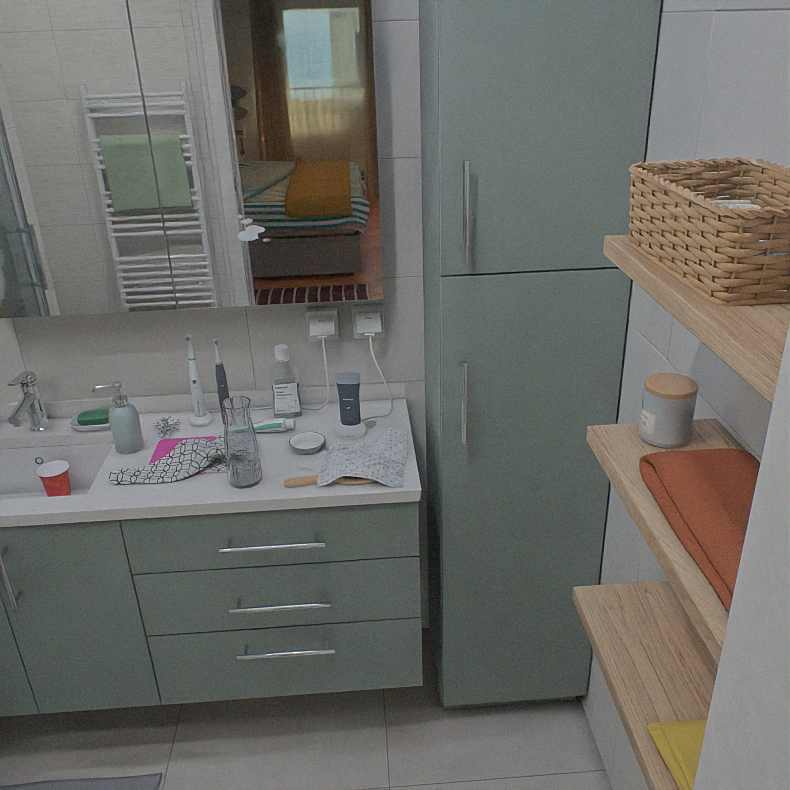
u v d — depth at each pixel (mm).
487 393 1739
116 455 1927
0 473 2061
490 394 1741
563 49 1433
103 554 1779
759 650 465
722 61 1206
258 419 2078
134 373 2091
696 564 956
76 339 2038
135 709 2293
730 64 1182
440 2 1386
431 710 2256
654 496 1078
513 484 1852
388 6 1740
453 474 1828
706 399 1329
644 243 1041
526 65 1441
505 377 1725
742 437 1210
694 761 1078
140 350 2063
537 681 2146
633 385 1683
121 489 1784
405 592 1887
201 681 1971
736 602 491
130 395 2119
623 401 1753
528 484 1855
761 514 453
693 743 1105
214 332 2055
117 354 2064
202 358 2085
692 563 958
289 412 2063
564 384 1742
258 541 1792
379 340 2096
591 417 1784
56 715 2282
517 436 1794
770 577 447
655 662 1262
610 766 2013
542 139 1502
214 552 1797
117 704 1987
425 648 2478
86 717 2272
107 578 1810
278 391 2035
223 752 2148
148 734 2210
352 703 2288
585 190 1552
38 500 1754
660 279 949
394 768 2086
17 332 2019
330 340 2086
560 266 1619
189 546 1785
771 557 445
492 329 1671
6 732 2232
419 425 2220
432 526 2178
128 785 2056
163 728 2228
